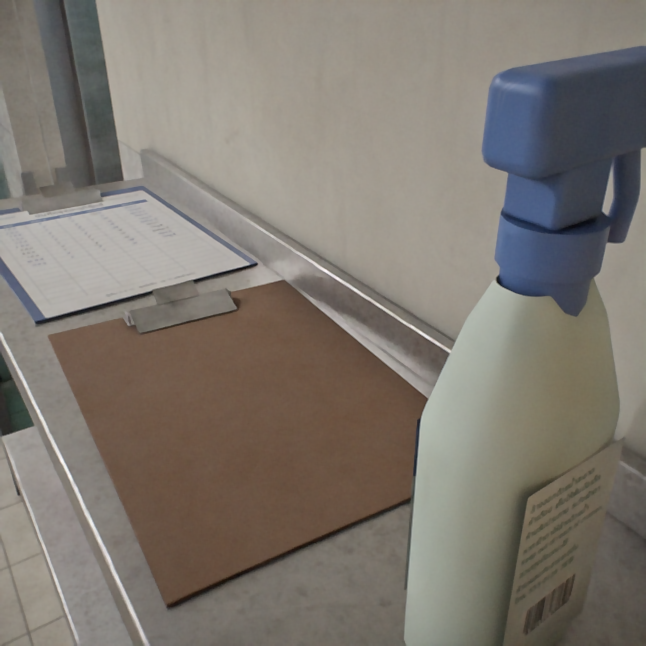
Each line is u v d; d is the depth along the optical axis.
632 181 0.267
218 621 0.356
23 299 0.666
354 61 0.544
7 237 0.801
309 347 0.587
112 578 0.384
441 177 0.493
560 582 0.311
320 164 0.626
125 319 0.628
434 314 0.541
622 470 0.404
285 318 0.632
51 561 0.852
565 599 0.322
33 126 1.943
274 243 0.710
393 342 0.571
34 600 2.278
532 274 0.244
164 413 0.505
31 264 0.735
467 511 0.270
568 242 0.236
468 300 0.502
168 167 0.922
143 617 0.359
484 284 0.484
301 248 0.681
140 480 0.443
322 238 0.657
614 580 0.380
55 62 1.968
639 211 0.370
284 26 0.617
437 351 0.523
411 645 0.332
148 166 0.984
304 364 0.563
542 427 0.257
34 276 0.709
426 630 0.316
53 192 0.901
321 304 0.659
